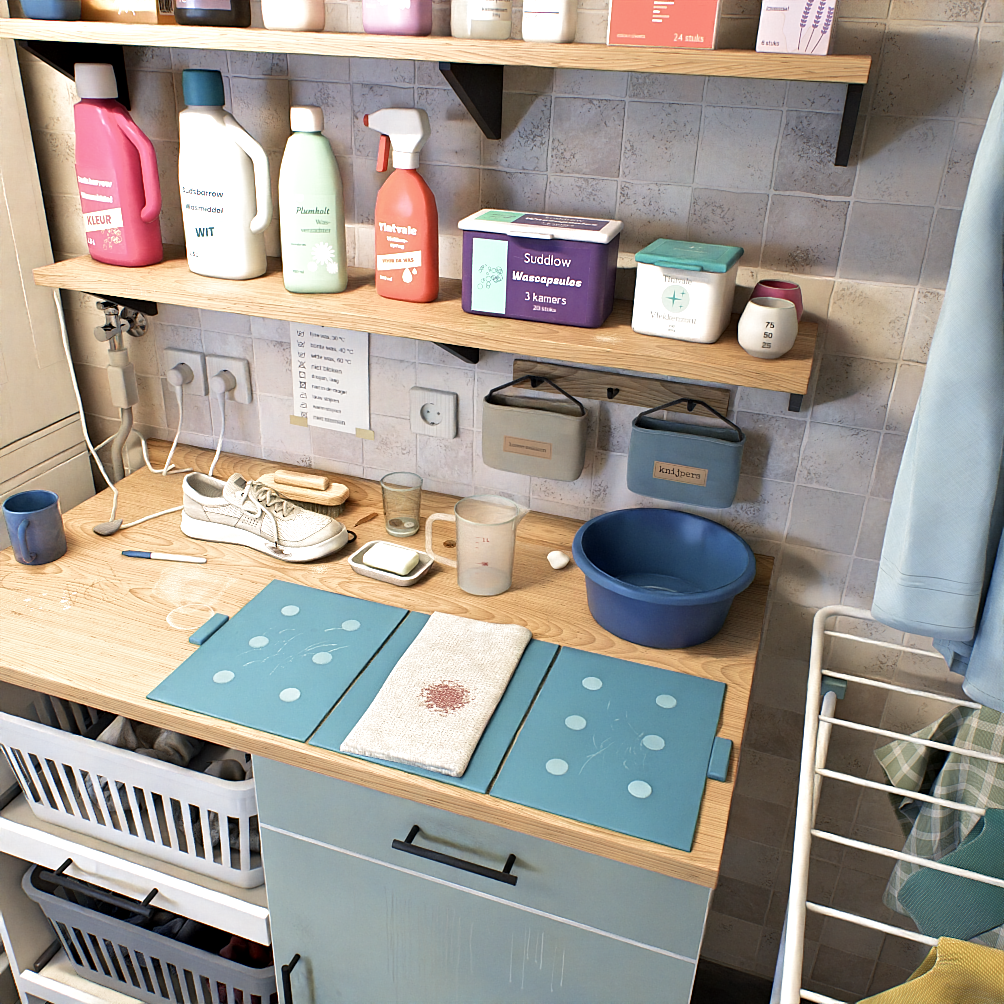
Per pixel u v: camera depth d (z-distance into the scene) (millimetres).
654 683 1260
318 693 1216
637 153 1303
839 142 1142
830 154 1224
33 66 1560
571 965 1188
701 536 1467
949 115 1162
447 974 1281
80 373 1811
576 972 1191
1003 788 1193
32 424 1641
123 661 1269
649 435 1397
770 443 1415
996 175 738
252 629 1337
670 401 1424
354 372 1600
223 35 1168
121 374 1683
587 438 1512
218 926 1410
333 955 1350
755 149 1251
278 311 1310
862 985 1809
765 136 1240
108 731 1586
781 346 1143
